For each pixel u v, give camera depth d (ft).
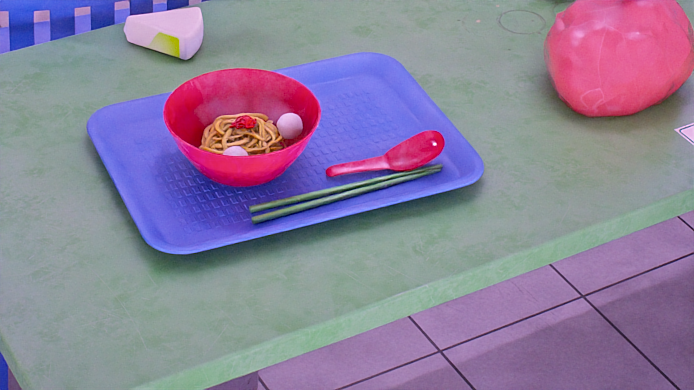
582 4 6.571
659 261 9.636
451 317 9.199
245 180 5.998
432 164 6.242
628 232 6.076
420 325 9.139
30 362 5.306
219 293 5.617
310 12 7.226
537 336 9.069
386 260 5.781
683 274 9.534
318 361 8.880
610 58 6.433
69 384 5.223
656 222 6.133
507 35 7.086
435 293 5.696
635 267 9.587
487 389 8.707
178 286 5.645
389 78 6.715
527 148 6.371
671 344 9.016
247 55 6.918
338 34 7.072
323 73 6.719
